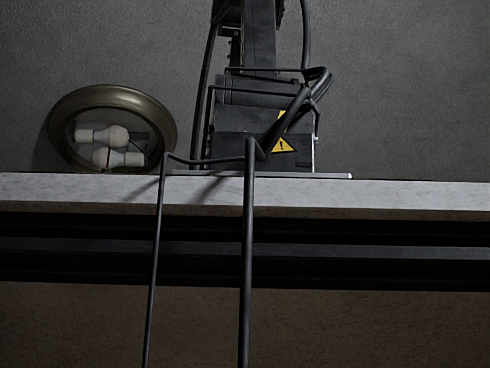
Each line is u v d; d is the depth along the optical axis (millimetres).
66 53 2768
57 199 862
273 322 967
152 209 863
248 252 795
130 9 2663
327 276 860
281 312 957
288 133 961
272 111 993
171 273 860
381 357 1004
